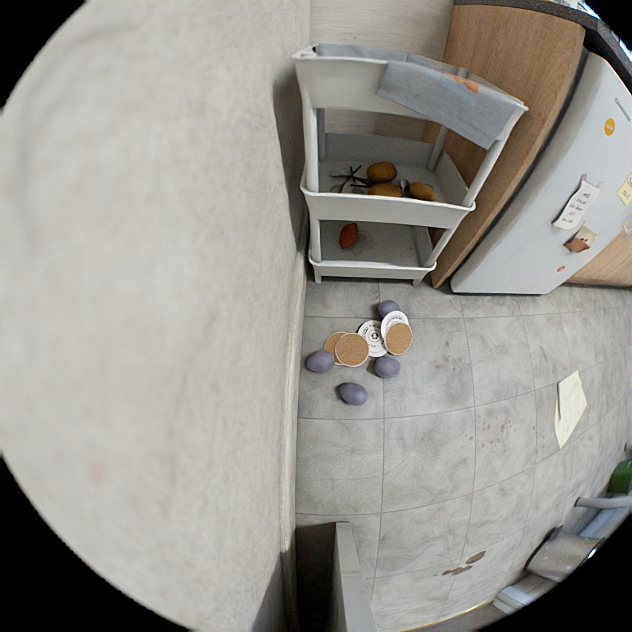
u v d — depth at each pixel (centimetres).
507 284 65.5
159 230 10.4
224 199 18.5
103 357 6.2
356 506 43.3
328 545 35.9
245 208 23.8
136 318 8.8
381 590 23.3
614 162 16.8
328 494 45.3
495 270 58.1
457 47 37.6
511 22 14.2
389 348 63.5
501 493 40.0
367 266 63.9
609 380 52.1
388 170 53.2
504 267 56.4
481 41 26.9
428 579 24.0
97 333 6.1
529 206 35.5
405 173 59.4
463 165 52.7
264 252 32.6
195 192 13.7
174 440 10.2
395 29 41.6
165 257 11.2
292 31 27.2
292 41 29.2
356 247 76.9
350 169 58.2
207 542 8.4
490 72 29.9
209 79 11.2
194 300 14.8
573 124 17.4
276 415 39.5
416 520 39.7
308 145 33.6
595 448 36.3
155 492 6.6
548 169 27.4
